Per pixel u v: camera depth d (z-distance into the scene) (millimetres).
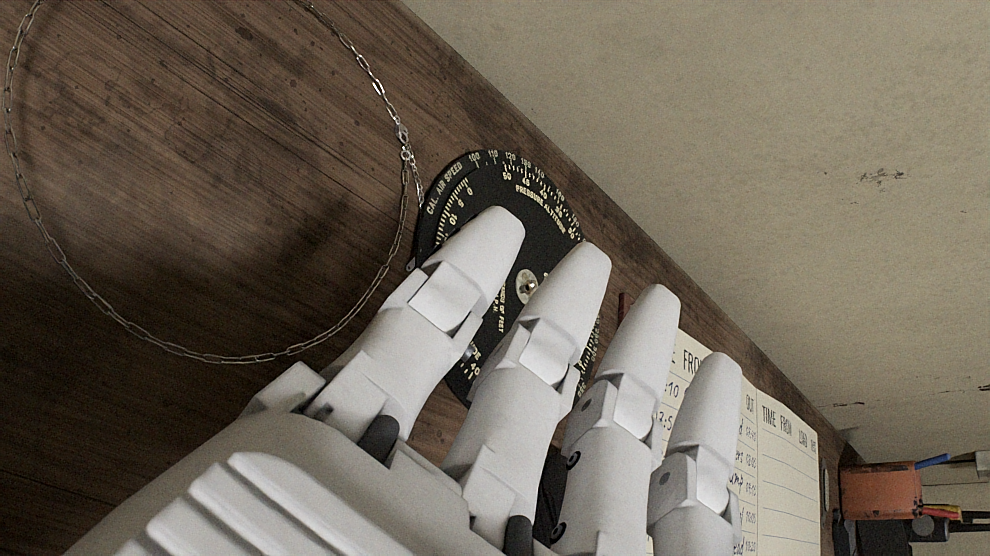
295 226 203
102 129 158
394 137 247
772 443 482
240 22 200
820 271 443
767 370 548
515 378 94
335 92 228
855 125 307
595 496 86
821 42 266
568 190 341
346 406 67
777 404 506
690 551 89
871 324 504
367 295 221
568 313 113
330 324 206
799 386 664
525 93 335
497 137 301
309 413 62
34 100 144
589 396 114
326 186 216
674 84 309
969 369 556
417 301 96
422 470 60
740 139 336
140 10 172
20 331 132
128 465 146
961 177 323
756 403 475
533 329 109
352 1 244
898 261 412
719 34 275
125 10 168
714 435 114
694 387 127
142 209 163
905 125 299
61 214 145
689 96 315
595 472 91
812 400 700
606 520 81
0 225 133
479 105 295
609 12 277
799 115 310
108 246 154
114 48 164
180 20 182
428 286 98
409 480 55
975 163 310
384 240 232
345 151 226
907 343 526
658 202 403
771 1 253
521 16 287
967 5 229
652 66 301
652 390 115
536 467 81
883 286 446
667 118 332
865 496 668
